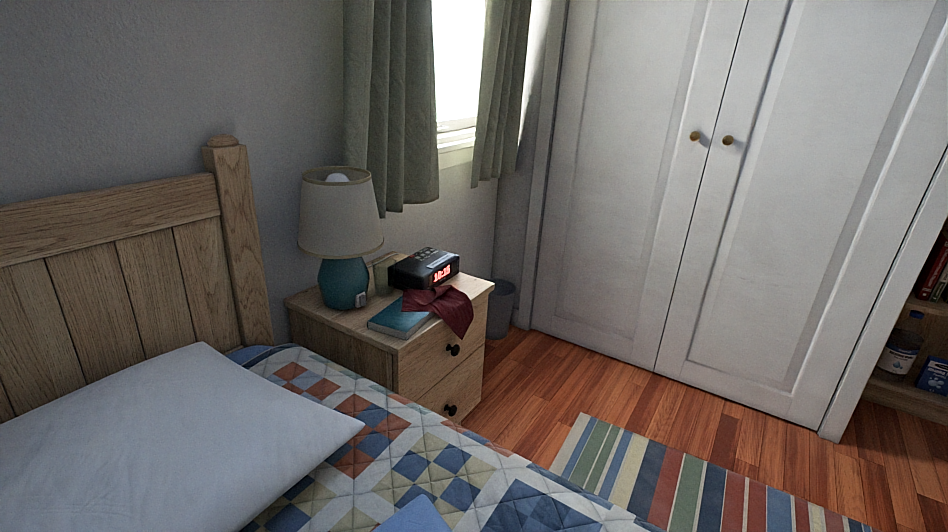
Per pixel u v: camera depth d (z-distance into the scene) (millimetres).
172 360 893
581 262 2078
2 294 789
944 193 1397
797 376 1776
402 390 1202
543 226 2118
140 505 612
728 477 1581
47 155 828
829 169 1526
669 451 1667
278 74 1138
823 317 1667
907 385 1959
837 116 1476
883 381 1973
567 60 1837
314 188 1106
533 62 1907
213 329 1113
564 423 1766
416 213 1723
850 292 1601
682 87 1668
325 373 1050
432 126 1487
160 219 948
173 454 677
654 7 1634
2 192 795
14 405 842
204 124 1026
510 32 1744
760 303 1755
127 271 930
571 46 1814
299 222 1177
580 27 1776
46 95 808
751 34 1520
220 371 872
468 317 1331
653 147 1775
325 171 1228
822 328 1677
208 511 637
